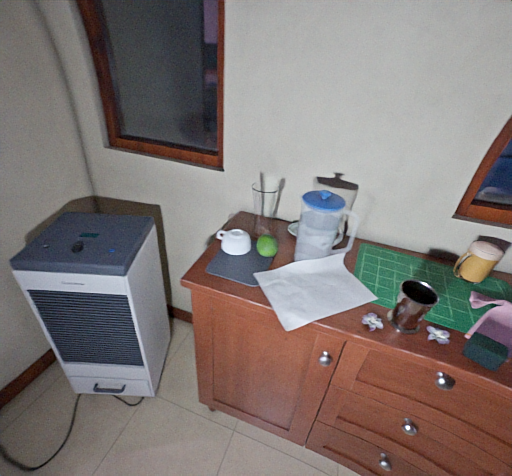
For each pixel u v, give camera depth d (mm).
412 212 984
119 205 1477
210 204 1270
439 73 779
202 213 1311
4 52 1037
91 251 949
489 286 899
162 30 1670
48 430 1264
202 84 2215
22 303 1272
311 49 853
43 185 1231
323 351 816
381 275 914
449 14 730
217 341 989
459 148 845
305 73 890
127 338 1089
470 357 676
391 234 1049
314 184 1057
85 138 1334
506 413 709
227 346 983
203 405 1371
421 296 737
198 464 1177
